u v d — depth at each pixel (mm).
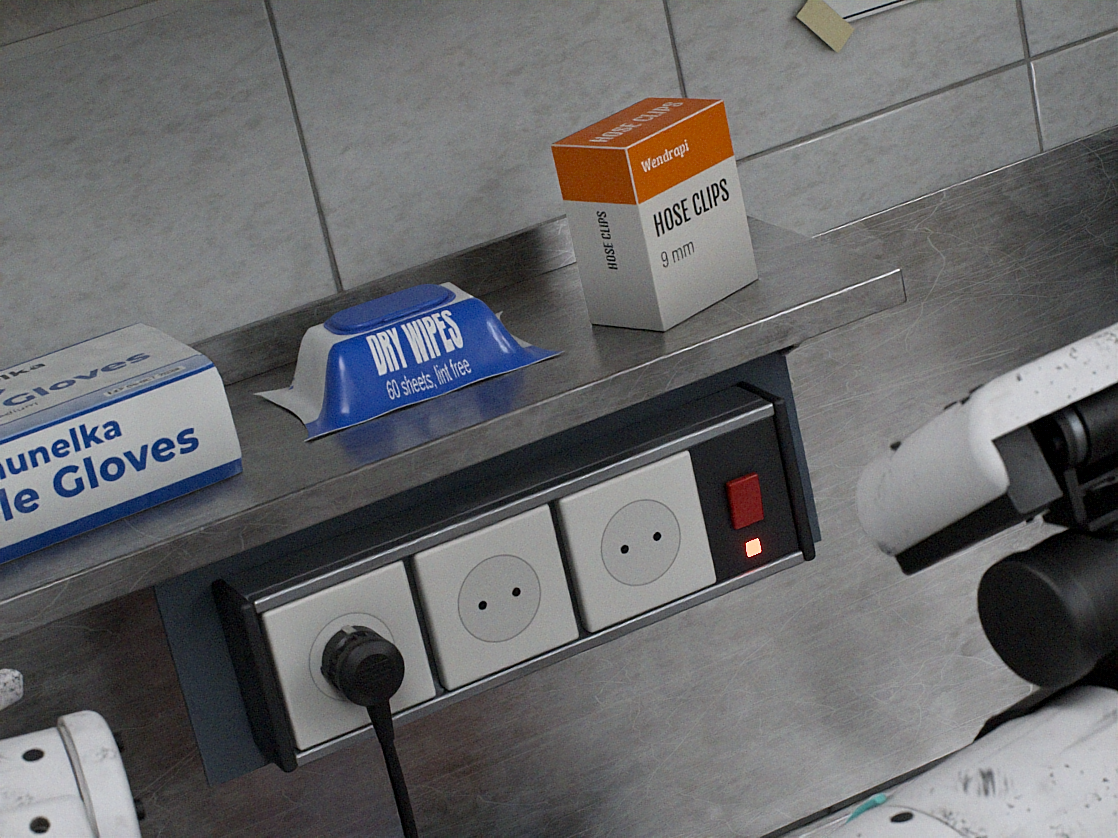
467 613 1624
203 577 1605
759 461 1687
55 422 1551
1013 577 984
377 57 1771
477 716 1893
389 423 1634
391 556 1596
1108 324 2040
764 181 1906
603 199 1671
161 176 1729
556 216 1847
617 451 1661
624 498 1651
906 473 1005
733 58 1876
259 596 1572
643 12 1841
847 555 1990
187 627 1608
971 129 1966
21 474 1548
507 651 1640
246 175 1752
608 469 1643
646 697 1946
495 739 1903
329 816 1863
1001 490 960
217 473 1601
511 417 1610
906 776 2064
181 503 1585
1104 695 1002
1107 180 2012
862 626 2008
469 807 1906
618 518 1652
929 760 2058
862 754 2032
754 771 1997
